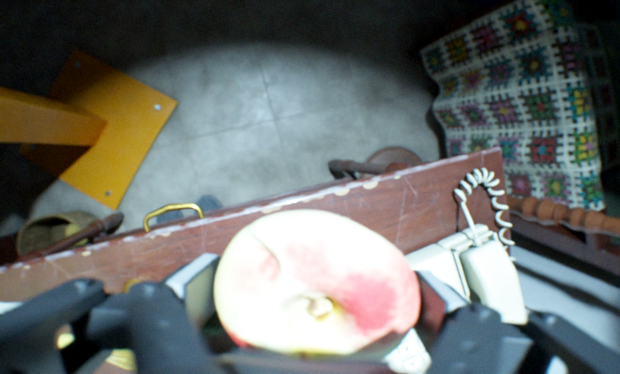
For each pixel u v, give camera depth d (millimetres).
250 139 1026
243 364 50
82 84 889
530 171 675
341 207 326
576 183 548
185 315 56
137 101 933
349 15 1021
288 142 1048
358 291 88
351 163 846
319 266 90
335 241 93
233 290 97
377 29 1045
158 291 76
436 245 338
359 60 1050
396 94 1089
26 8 806
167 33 928
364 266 90
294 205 318
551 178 625
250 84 1001
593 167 513
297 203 318
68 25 855
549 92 544
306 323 103
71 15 851
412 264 313
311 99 1041
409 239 345
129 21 897
